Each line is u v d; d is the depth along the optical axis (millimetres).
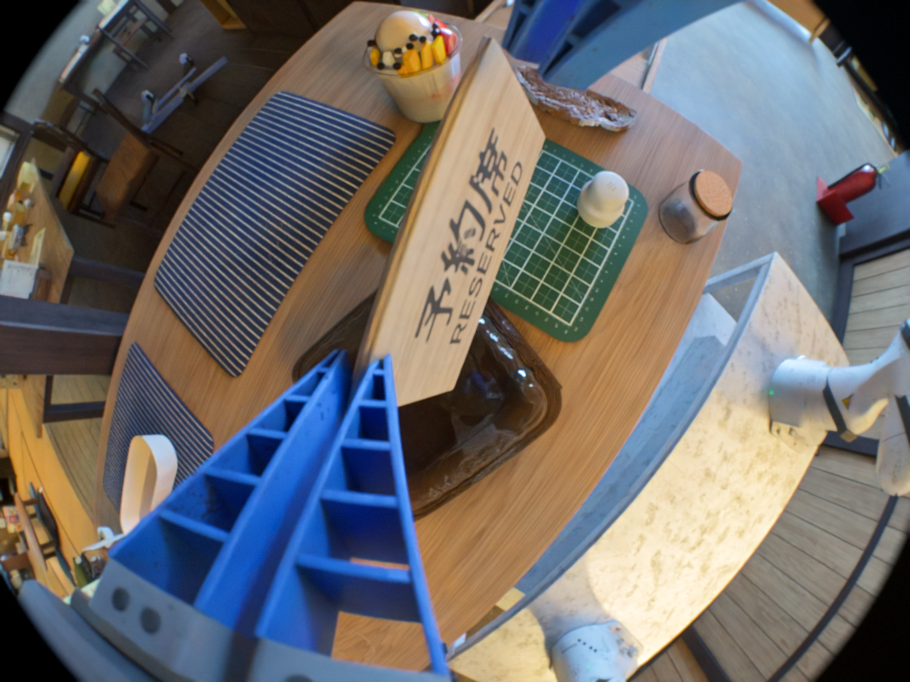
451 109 80
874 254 634
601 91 380
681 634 828
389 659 375
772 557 699
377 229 403
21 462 1695
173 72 1473
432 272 102
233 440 65
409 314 101
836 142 878
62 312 457
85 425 1382
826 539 499
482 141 95
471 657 520
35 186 801
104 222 1306
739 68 994
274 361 415
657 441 717
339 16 447
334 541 59
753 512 464
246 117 452
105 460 464
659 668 779
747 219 991
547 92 377
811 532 586
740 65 993
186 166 1156
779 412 447
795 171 947
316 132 425
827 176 905
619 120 360
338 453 65
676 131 364
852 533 396
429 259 98
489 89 85
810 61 879
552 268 375
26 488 1680
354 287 406
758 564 744
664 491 499
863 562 281
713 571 467
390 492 74
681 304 356
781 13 897
